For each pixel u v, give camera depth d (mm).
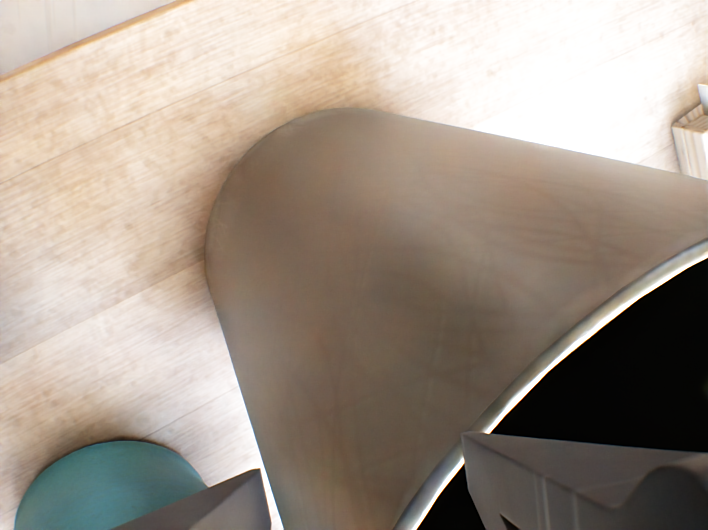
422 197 207
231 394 440
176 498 342
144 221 379
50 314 373
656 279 123
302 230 244
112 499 332
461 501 351
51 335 377
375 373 153
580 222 157
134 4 481
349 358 166
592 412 374
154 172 372
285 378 196
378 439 139
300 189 277
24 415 385
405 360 147
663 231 141
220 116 377
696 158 524
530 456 88
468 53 430
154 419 422
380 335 161
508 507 93
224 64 368
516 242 158
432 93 429
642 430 352
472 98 442
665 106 520
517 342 128
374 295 175
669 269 124
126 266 383
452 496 351
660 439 344
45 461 400
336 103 404
